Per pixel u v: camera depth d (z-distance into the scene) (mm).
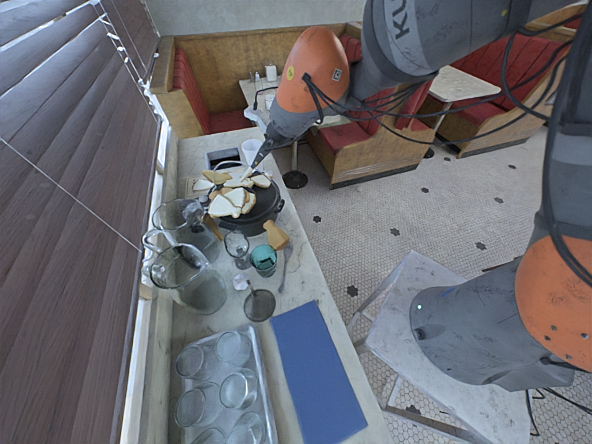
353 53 1971
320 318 610
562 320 253
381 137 1853
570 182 241
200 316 618
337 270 1653
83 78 589
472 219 1962
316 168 2424
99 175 538
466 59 2548
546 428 1106
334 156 1919
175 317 617
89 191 498
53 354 334
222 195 696
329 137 1988
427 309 552
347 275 1628
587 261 232
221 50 1905
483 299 427
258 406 495
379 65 299
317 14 1939
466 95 1894
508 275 413
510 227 1905
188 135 1321
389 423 1119
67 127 498
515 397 493
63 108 482
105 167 562
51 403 304
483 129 2228
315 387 514
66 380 346
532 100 2118
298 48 373
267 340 580
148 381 459
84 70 615
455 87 2004
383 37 273
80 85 564
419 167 2431
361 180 2233
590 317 232
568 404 1164
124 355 461
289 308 632
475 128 2293
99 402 394
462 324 449
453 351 481
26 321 318
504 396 495
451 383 510
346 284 1584
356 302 1503
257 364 545
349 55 2033
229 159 1354
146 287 871
